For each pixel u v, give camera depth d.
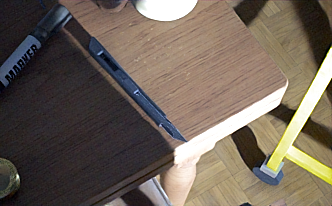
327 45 1.598
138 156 0.635
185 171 0.957
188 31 0.707
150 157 0.636
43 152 0.632
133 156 0.635
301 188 1.417
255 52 0.698
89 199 0.615
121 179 0.624
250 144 1.461
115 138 0.643
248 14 1.629
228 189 1.408
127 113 0.657
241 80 0.681
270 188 1.414
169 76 0.679
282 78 0.685
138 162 0.632
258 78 0.683
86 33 0.699
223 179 1.419
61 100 0.660
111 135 0.645
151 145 0.642
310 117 1.501
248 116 0.693
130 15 0.713
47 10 0.711
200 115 0.660
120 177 0.624
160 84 0.674
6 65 0.654
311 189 1.417
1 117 0.648
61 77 0.672
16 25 0.700
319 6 1.654
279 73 0.687
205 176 1.420
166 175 0.985
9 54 0.683
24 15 0.707
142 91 0.659
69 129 0.645
